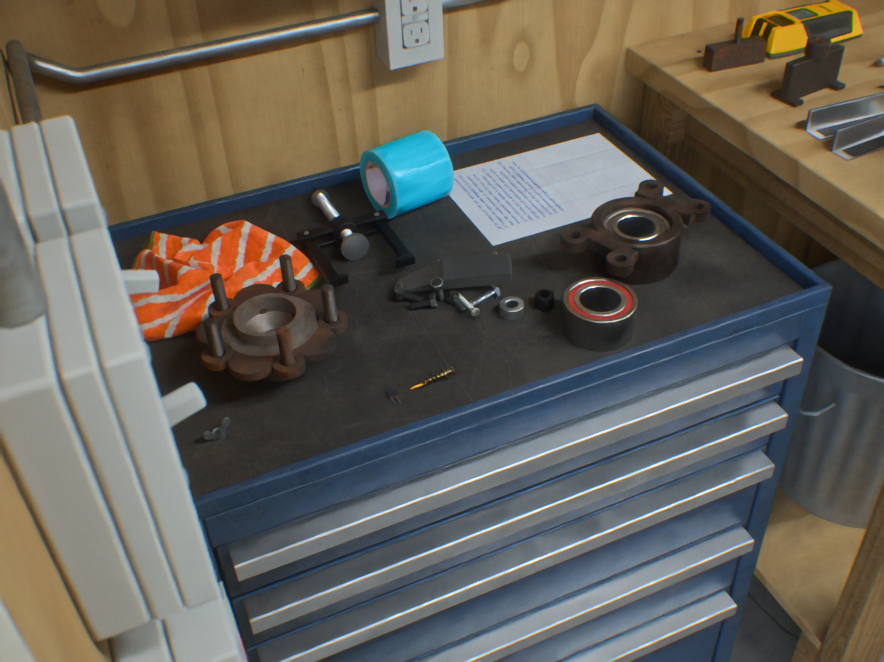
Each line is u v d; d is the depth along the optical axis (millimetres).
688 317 965
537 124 1265
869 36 1328
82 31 1034
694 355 940
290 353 845
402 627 1010
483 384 902
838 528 1525
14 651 209
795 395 1058
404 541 920
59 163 352
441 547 914
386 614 951
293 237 1104
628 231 1047
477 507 947
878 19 1371
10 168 351
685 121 1352
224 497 790
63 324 279
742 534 1173
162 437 288
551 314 978
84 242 311
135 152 1137
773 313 953
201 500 786
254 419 878
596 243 987
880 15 1381
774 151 1115
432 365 925
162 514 306
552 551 1001
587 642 1197
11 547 241
